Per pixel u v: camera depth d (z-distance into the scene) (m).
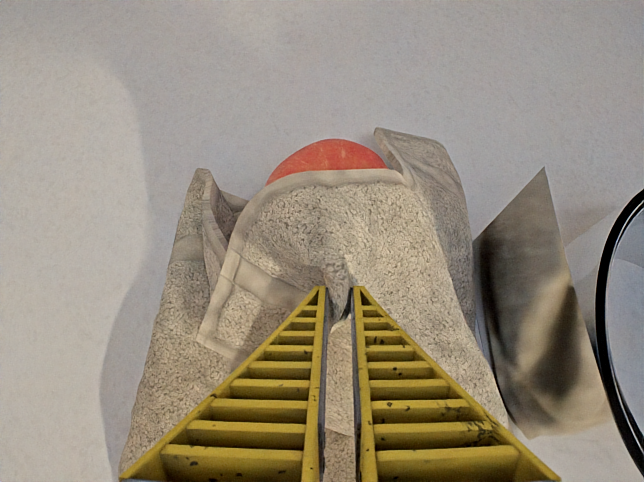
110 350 0.250
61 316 0.254
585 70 0.373
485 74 0.356
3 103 0.304
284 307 0.219
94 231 0.276
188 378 0.235
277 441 0.107
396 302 0.196
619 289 0.297
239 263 0.215
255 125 0.316
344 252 0.177
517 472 0.098
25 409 0.232
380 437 0.106
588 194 0.323
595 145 0.342
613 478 0.174
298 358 0.140
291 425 0.107
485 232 0.268
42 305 0.255
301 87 0.332
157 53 0.332
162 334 0.240
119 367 0.247
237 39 0.344
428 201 0.236
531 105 0.349
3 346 0.243
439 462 0.097
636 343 0.283
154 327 0.244
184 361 0.238
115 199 0.285
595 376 0.172
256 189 0.297
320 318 0.157
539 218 0.209
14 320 0.249
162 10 0.350
